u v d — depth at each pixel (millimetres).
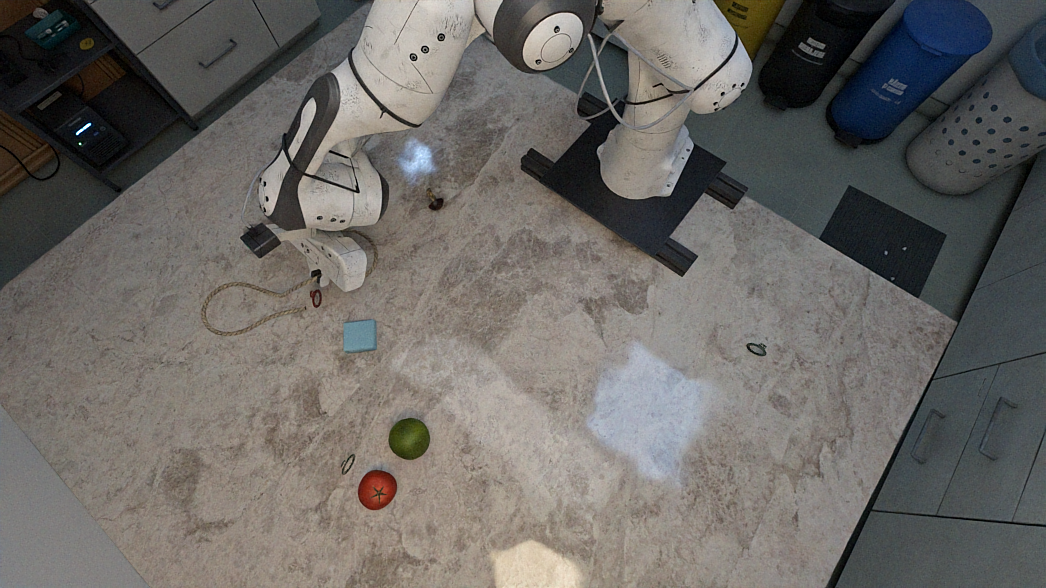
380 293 987
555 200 1063
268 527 829
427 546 816
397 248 1024
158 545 821
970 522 1112
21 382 928
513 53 489
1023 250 1585
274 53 2241
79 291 996
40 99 1766
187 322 969
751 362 925
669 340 943
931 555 1148
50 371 935
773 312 961
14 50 1674
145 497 849
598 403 900
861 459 858
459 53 530
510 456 867
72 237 1043
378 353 940
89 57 1658
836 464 856
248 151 1122
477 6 506
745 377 914
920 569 1150
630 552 809
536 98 1169
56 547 729
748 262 1002
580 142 1063
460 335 952
